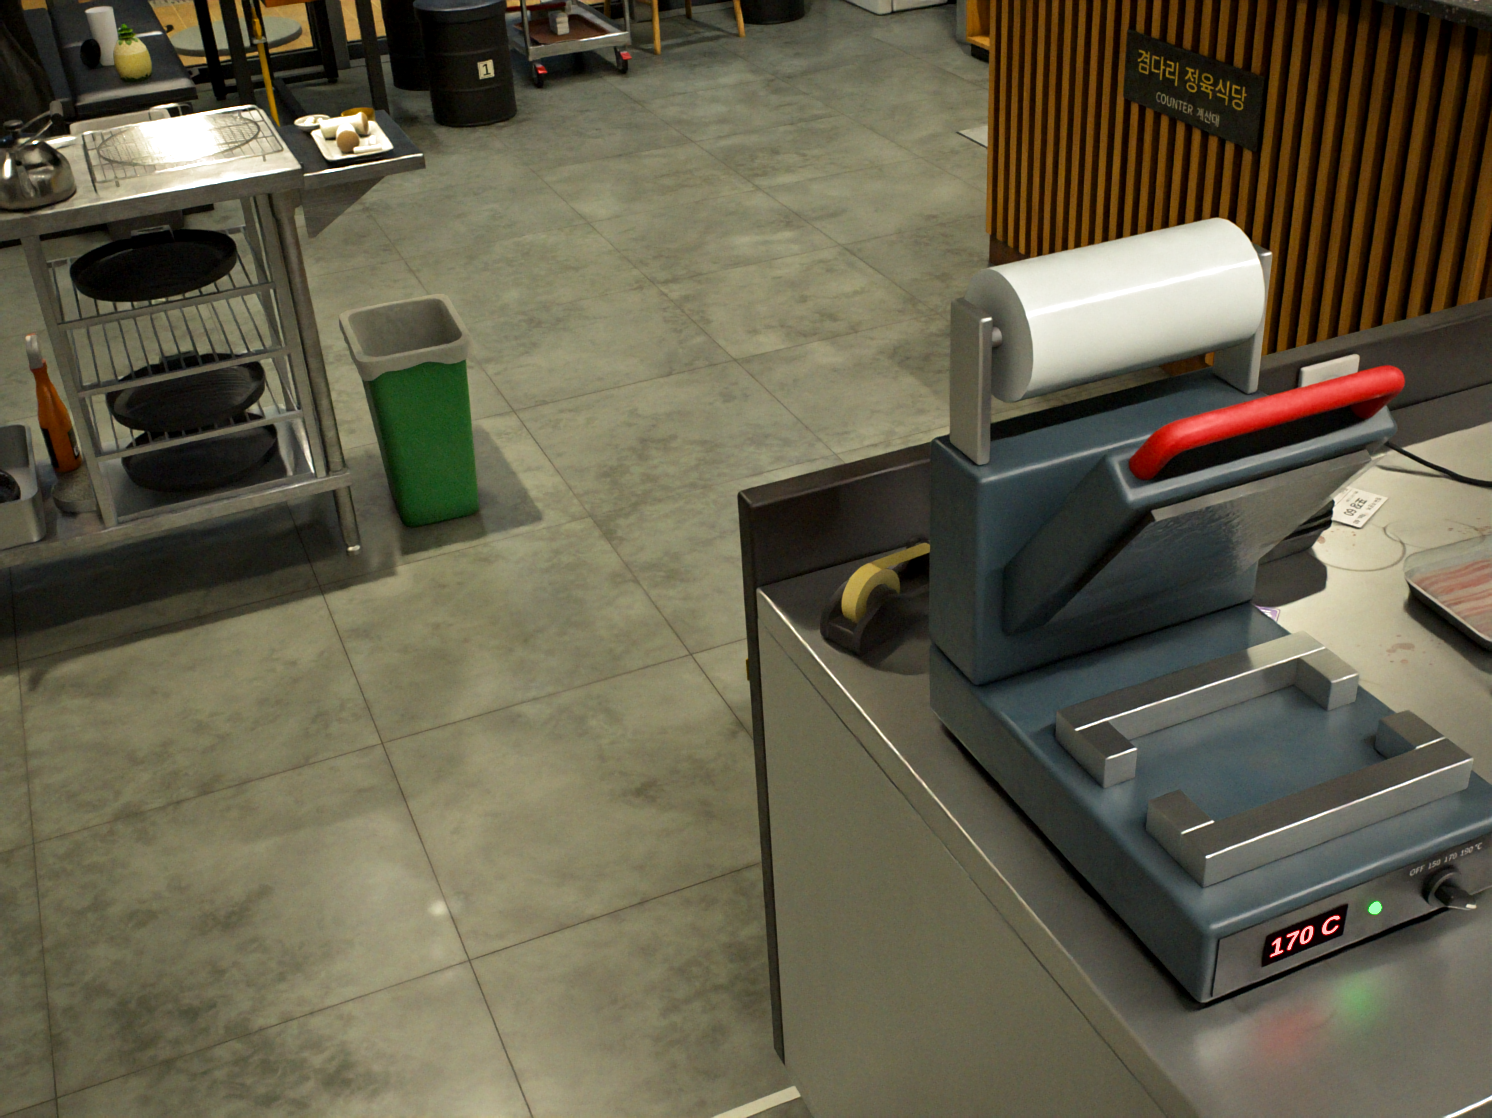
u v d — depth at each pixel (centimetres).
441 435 355.4
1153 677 144.7
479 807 281.4
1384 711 138.8
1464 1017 121.7
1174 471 120.4
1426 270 319.0
